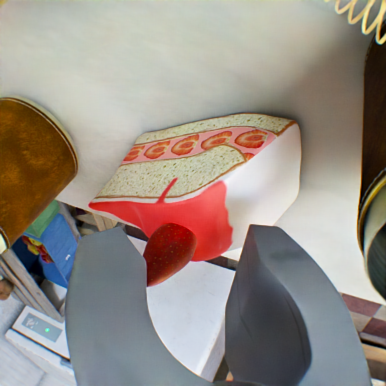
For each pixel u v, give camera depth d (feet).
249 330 0.501
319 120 0.653
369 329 6.416
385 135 0.336
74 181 1.138
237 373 0.556
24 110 0.908
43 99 0.922
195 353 5.576
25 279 4.703
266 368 0.462
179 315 6.004
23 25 0.768
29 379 6.977
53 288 6.437
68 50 0.772
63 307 5.746
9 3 0.736
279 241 0.489
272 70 0.623
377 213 0.321
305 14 0.531
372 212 0.332
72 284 0.394
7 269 4.601
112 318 0.353
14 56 0.851
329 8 0.508
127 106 0.823
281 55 0.597
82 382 0.297
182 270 6.540
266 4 0.545
